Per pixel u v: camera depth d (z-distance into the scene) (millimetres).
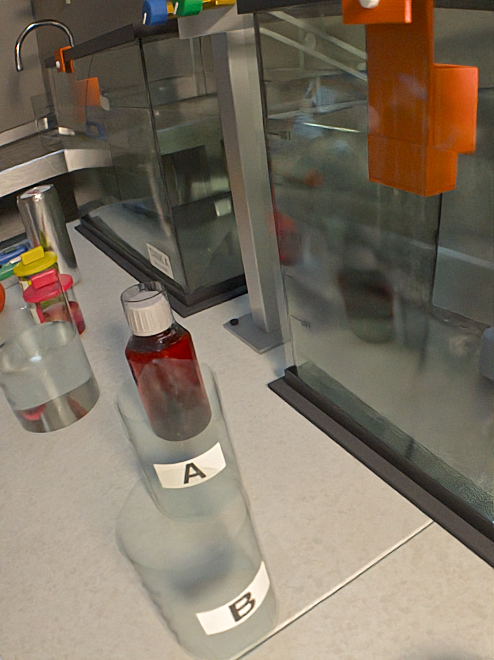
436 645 312
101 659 304
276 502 399
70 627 320
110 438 458
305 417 468
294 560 360
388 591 340
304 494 404
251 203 479
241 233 511
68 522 387
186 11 318
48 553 364
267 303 551
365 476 416
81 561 359
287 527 381
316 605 335
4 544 370
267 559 361
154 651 309
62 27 1291
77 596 338
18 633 314
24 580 346
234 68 395
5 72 1831
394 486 402
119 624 323
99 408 492
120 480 419
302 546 369
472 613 327
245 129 434
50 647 308
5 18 1677
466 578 346
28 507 398
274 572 353
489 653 306
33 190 630
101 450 447
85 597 337
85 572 352
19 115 2002
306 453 437
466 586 341
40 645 308
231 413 478
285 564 358
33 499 405
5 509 396
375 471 414
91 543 372
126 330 602
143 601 336
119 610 331
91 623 323
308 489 408
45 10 1604
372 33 241
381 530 377
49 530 381
